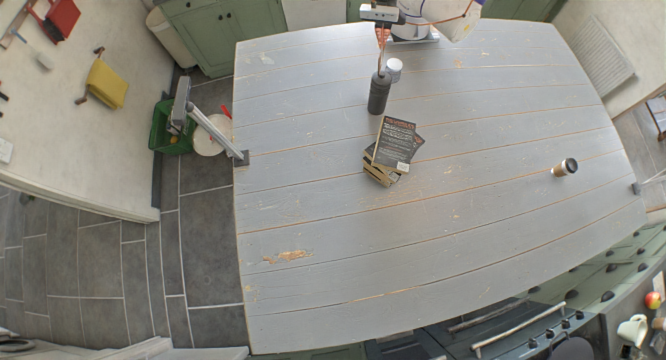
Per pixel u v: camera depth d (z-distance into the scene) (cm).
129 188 133.1
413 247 77.5
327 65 101.3
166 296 141.3
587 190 83.8
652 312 56.5
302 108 94.1
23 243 141.8
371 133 90.8
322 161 87.0
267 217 80.3
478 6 72.3
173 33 164.1
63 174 83.0
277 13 153.7
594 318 61.3
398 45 105.9
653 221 124.6
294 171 85.7
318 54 103.5
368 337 68.1
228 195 166.3
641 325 49.5
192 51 161.9
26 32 55.5
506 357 65.2
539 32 115.2
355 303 71.7
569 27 175.7
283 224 79.6
